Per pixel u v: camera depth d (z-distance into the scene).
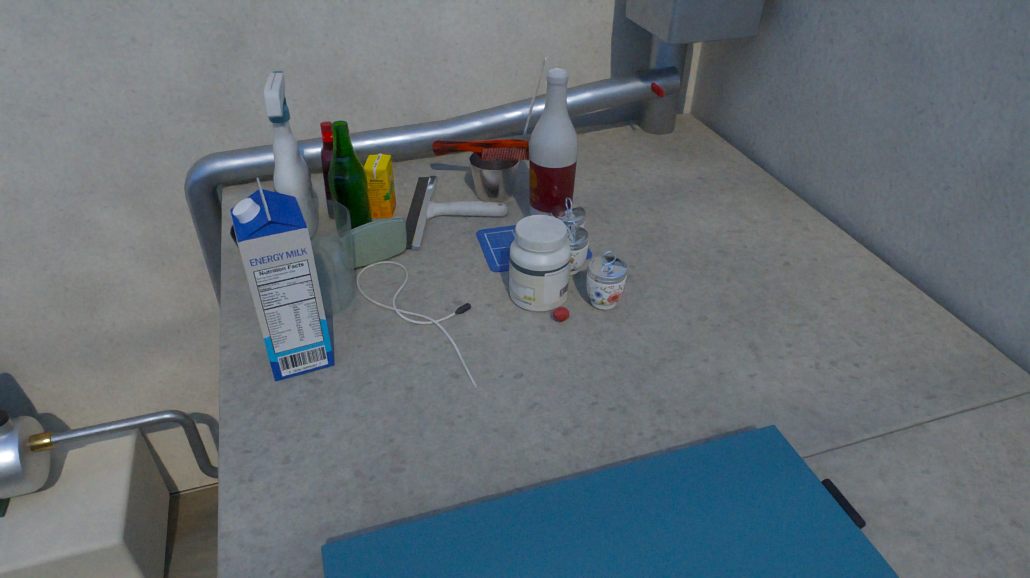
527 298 1.054
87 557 1.472
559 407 0.913
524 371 0.967
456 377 0.956
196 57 1.311
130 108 1.326
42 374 1.593
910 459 0.849
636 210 1.318
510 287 1.078
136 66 1.288
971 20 0.984
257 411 0.902
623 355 0.995
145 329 1.609
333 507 0.787
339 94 1.436
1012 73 0.942
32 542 1.468
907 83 1.106
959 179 1.049
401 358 0.985
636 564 0.694
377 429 0.880
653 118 1.570
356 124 1.484
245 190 1.366
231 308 1.071
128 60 1.278
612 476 0.780
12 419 1.503
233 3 1.278
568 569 0.689
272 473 0.824
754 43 1.448
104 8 1.219
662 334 1.032
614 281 1.029
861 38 1.178
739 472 0.786
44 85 1.258
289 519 0.774
